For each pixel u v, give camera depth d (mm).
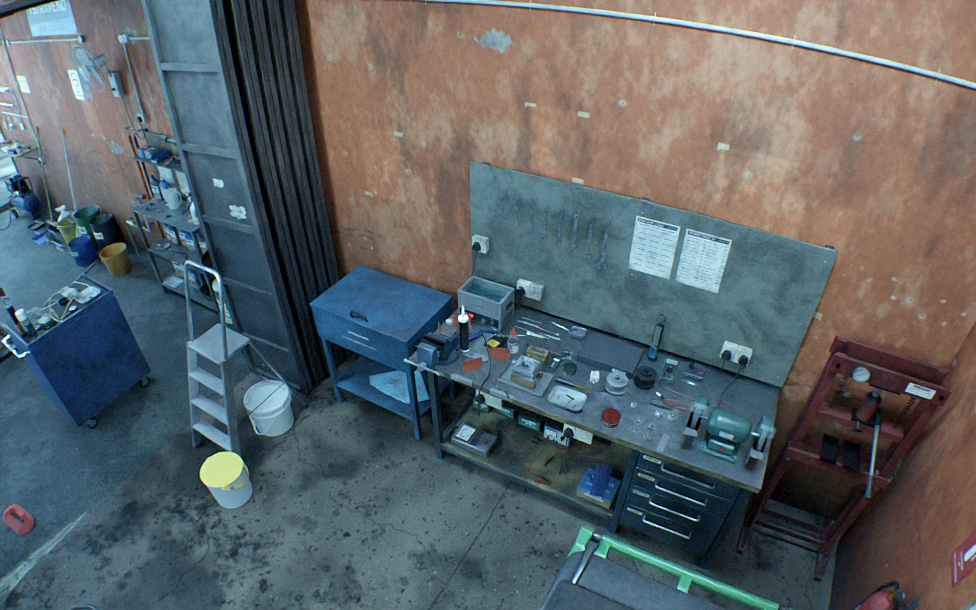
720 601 2698
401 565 2912
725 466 2361
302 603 2709
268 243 3193
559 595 1731
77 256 5263
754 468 2344
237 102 2683
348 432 3668
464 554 2972
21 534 2863
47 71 4688
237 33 2535
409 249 3525
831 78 1897
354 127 3189
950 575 1565
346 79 3021
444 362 2891
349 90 3055
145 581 2729
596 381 2791
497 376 2834
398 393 3685
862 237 2154
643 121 2374
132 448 3483
